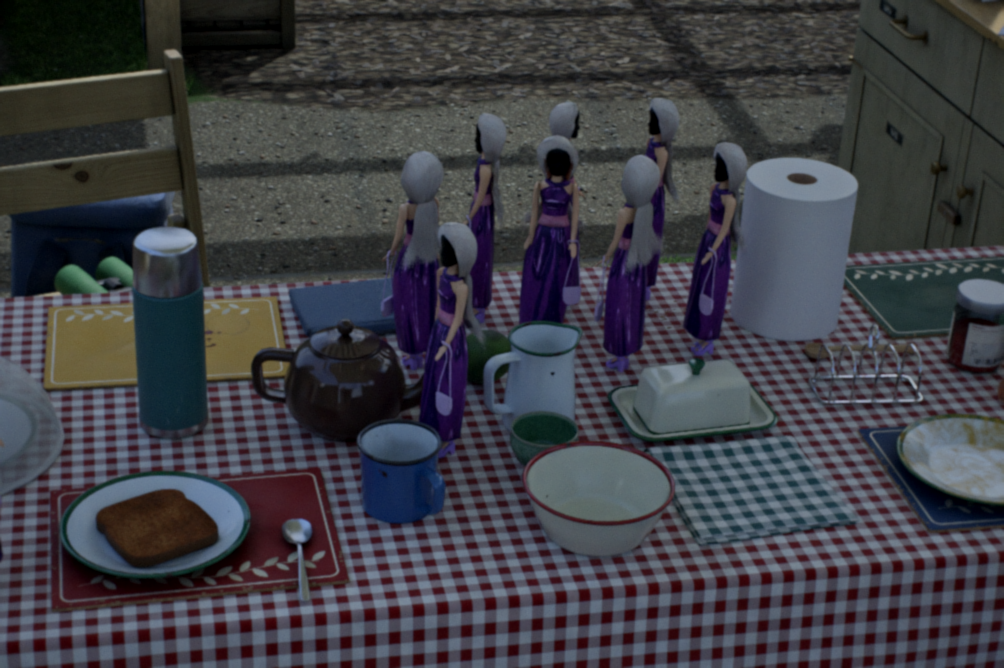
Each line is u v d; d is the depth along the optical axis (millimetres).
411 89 5287
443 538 1918
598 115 5170
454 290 1956
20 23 5664
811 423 2173
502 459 2066
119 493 1936
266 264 4191
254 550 1874
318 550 1879
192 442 2068
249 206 4483
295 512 1940
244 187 4587
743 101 5331
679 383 2120
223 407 2142
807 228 2286
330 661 1806
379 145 4886
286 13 5509
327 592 1822
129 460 2028
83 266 3329
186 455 2043
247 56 5485
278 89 5239
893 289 2507
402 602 1813
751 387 2215
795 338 2360
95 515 1902
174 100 2909
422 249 2153
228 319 2334
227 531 1885
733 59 5665
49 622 1757
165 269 1970
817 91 5440
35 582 1815
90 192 2882
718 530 1946
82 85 2848
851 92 3890
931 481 2026
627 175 2131
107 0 5915
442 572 1862
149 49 5044
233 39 5518
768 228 2305
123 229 3303
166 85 2907
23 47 5464
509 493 2003
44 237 3308
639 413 2157
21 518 1915
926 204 3560
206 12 5535
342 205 4515
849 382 2270
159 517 1886
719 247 2230
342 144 4880
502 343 2166
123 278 2997
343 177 4676
